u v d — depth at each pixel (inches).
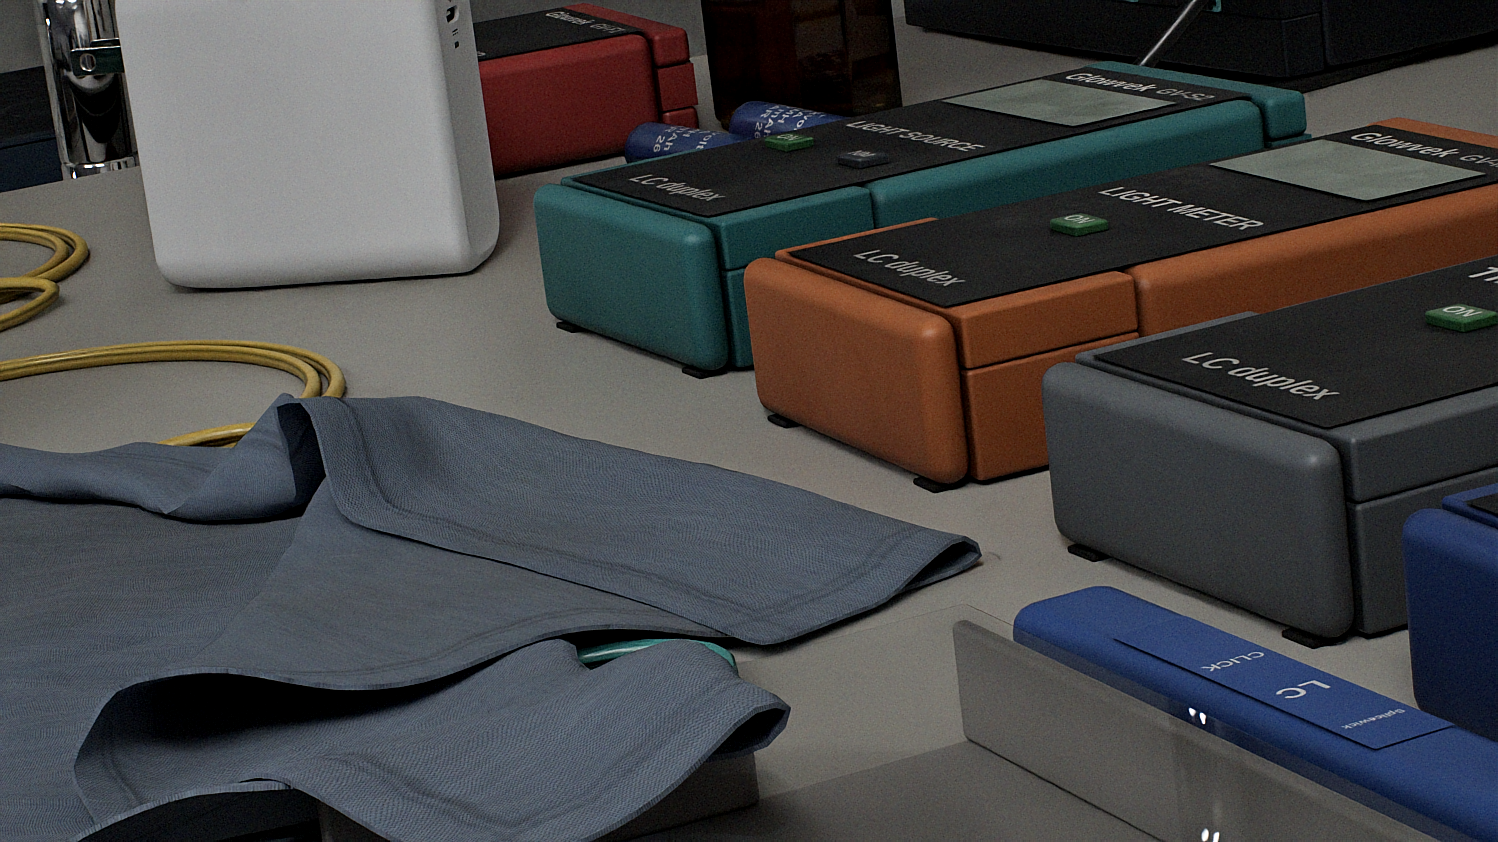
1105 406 22.92
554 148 38.45
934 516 24.96
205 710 22.06
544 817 17.67
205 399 30.69
